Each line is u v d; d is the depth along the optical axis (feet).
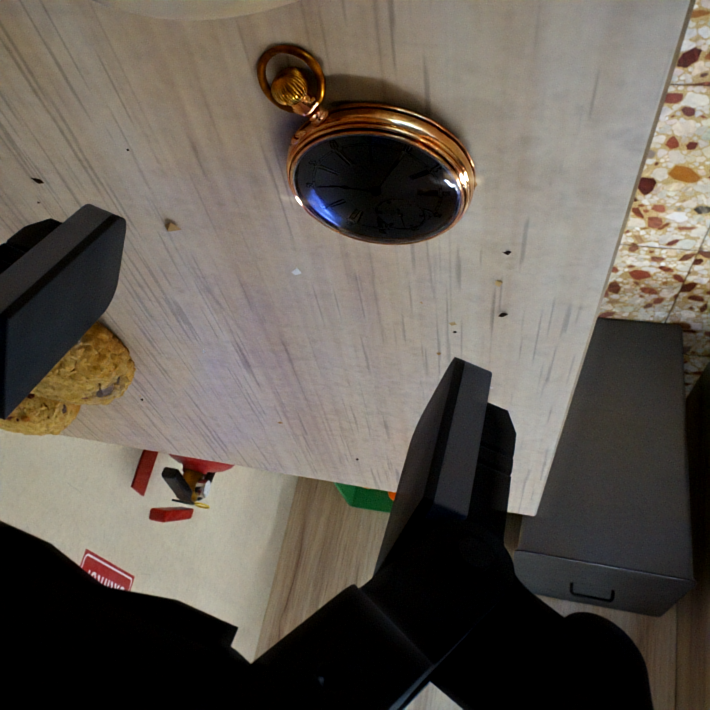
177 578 4.951
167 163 0.745
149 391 1.338
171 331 1.093
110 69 0.647
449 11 0.522
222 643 0.280
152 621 0.279
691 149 4.524
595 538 5.432
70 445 3.517
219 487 5.494
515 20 0.516
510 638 0.327
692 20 3.796
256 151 0.699
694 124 4.358
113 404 1.448
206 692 0.262
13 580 0.273
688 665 5.961
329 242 0.802
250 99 0.641
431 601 0.310
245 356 1.111
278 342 1.044
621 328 6.220
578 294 0.783
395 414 1.176
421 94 0.593
